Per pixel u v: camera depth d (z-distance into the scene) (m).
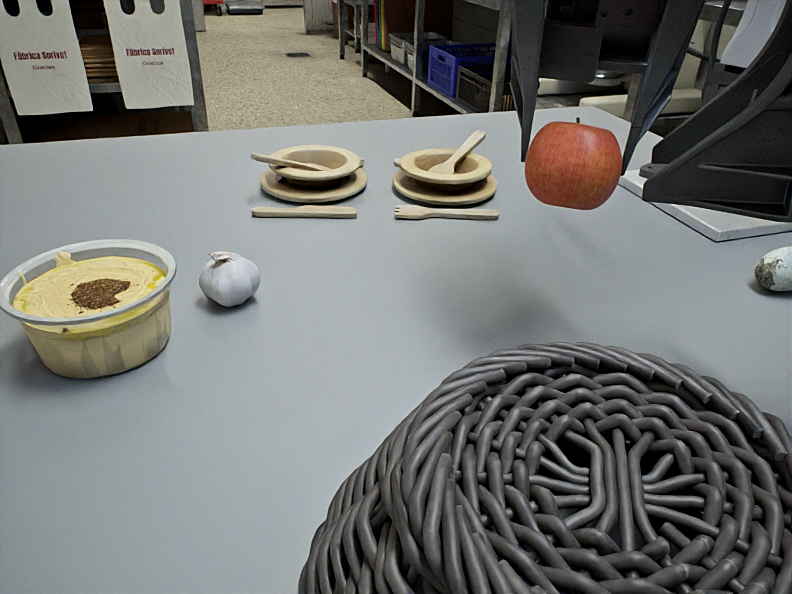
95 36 2.261
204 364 0.467
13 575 0.316
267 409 0.426
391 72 4.672
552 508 0.214
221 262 0.518
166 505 0.356
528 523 0.210
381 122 1.022
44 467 0.377
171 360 0.470
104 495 0.361
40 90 1.936
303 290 0.562
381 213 0.711
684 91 2.387
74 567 0.321
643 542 0.342
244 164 0.837
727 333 0.519
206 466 0.381
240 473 0.377
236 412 0.423
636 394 0.266
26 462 0.381
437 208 0.727
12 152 0.854
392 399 0.438
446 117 1.057
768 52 0.378
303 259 0.612
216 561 0.326
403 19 4.149
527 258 0.625
